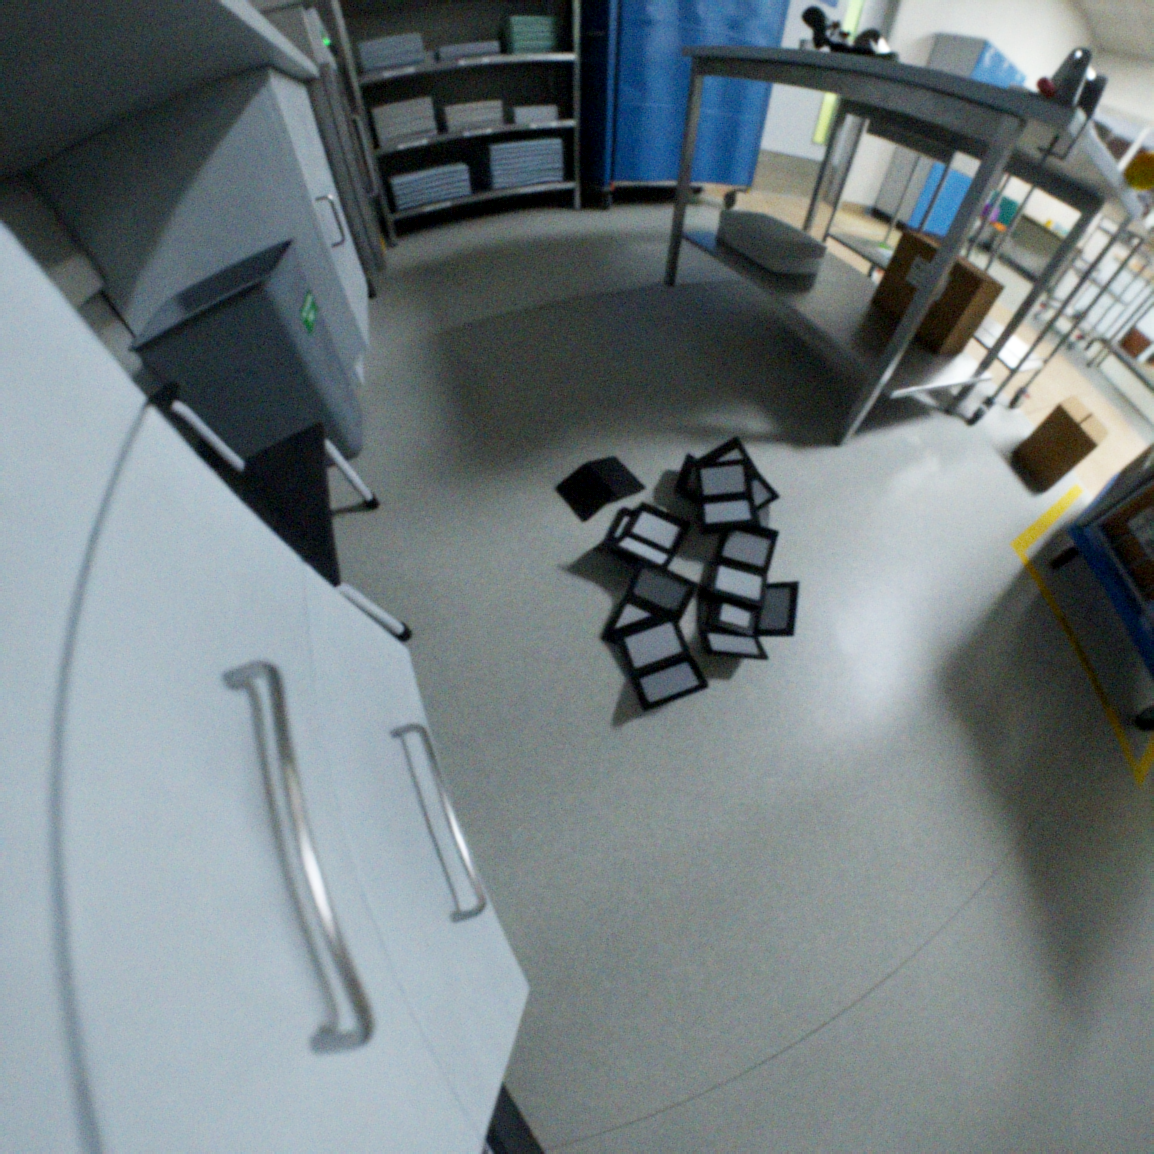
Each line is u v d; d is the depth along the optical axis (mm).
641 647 700
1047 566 828
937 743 627
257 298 493
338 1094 89
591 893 534
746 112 1383
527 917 513
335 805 237
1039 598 778
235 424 670
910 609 759
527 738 644
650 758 633
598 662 705
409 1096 119
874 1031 386
